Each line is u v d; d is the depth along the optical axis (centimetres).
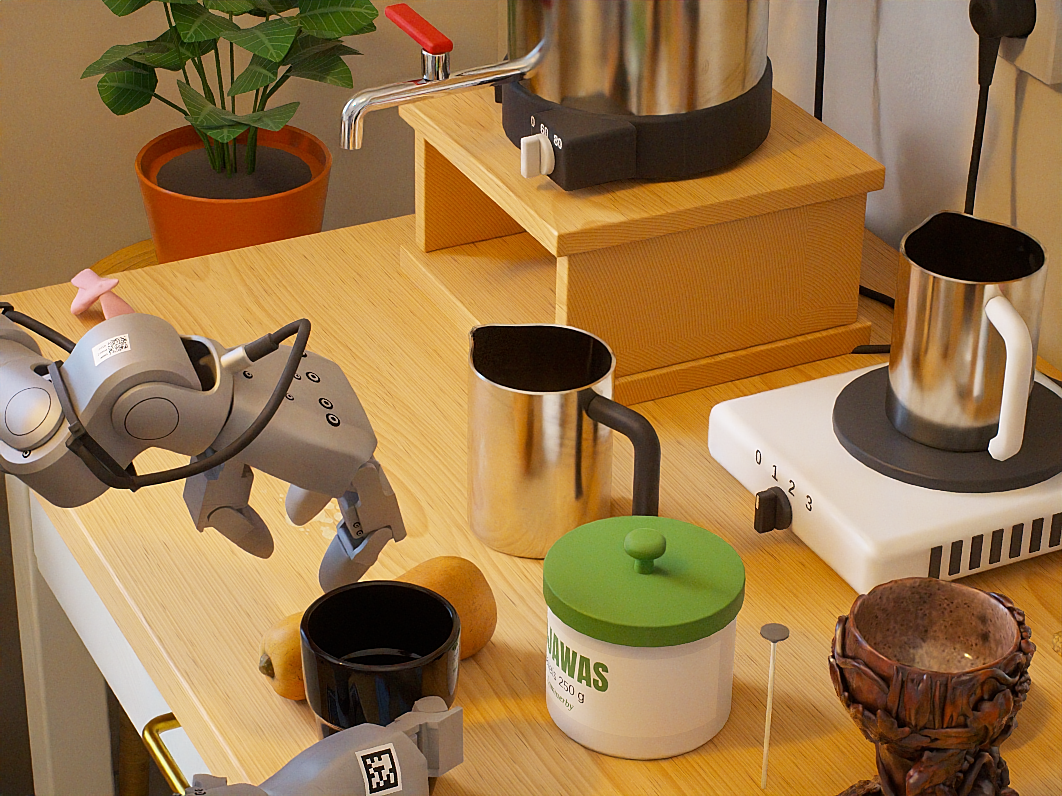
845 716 145.4
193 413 130.4
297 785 117.2
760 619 153.4
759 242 173.5
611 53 167.9
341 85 209.7
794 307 177.4
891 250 194.6
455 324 183.4
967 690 124.8
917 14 189.8
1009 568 158.4
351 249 193.4
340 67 211.8
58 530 166.0
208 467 128.9
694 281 172.6
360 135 169.3
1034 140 180.3
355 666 130.5
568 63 169.5
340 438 134.2
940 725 125.9
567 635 140.0
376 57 249.8
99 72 210.8
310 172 220.4
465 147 176.4
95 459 129.0
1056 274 181.2
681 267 171.6
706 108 170.7
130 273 189.5
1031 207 182.2
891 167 197.1
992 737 127.7
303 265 191.0
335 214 255.5
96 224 244.5
